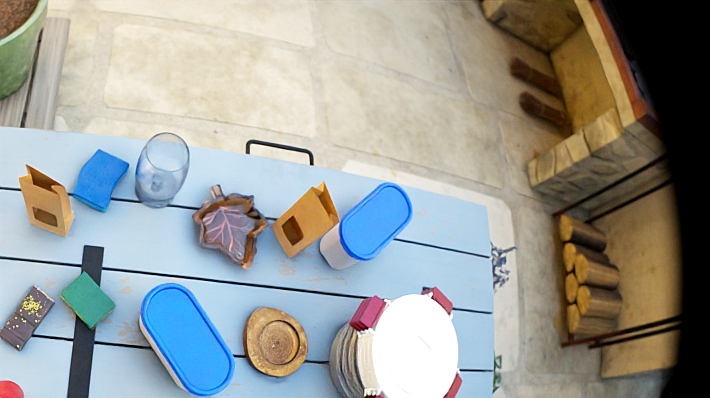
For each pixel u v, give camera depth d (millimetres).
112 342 946
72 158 1011
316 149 1602
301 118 1620
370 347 768
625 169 1181
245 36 1683
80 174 976
